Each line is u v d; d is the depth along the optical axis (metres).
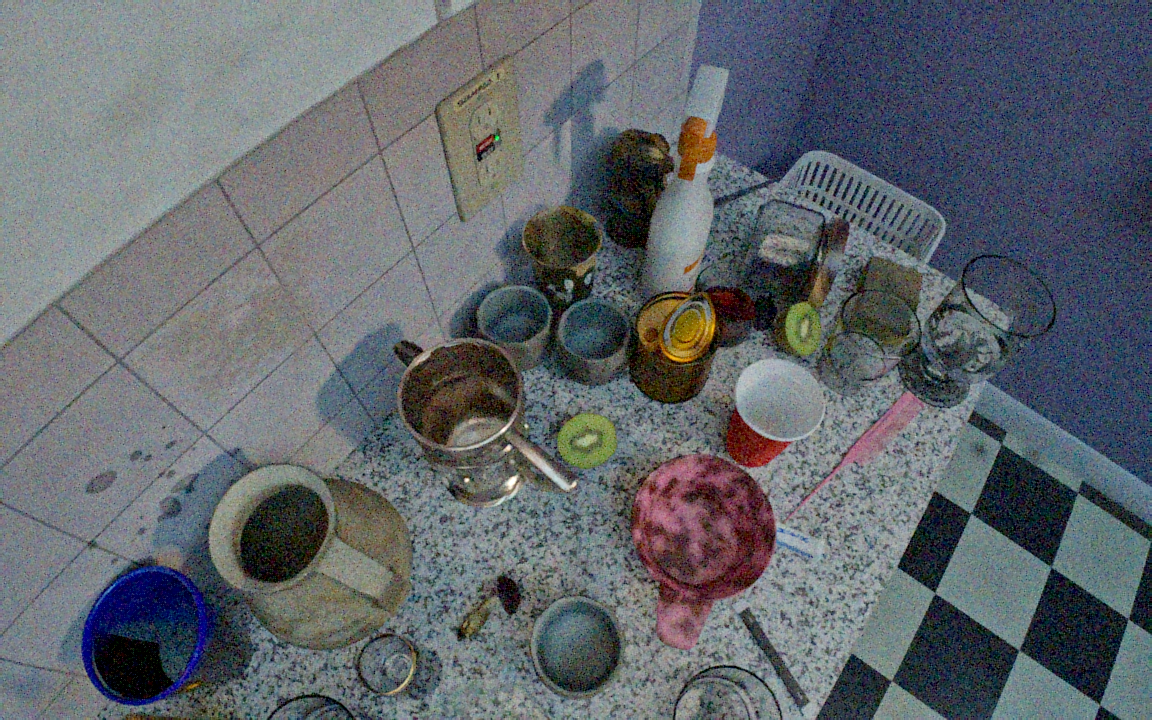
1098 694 1.314
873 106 1.285
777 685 0.537
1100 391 1.384
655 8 0.643
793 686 0.531
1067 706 1.303
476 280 0.653
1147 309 1.178
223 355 0.426
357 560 0.420
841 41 1.229
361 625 0.488
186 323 0.385
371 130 0.427
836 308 0.739
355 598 0.469
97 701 0.491
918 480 0.635
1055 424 1.541
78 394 0.343
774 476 0.634
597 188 0.767
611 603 0.570
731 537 0.598
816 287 0.668
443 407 0.581
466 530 0.599
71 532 0.386
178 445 0.433
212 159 0.055
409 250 0.535
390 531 0.510
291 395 0.510
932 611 1.416
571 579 0.579
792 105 1.342
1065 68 0.993
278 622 0.457
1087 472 1.553
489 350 0.522
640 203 0.713
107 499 0.400
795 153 1.496
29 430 0.325
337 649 0.542
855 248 0.785
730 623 0.563
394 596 0.493
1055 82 1.020
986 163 1.210
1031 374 1.488
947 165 1.269
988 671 1.347
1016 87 1.071
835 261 0.654
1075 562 1.472
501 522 0.604
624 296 0.739
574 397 0.672
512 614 0.546
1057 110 1.050
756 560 0.550
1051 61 1.001
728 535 0.599
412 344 0.525
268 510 0.514
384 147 0.446
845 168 1.327
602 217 0.800
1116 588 1.438
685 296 0.643
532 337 0.625
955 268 1.430
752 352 0.706
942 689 1.330
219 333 0.411
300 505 0.559
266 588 0.408
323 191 0.422
